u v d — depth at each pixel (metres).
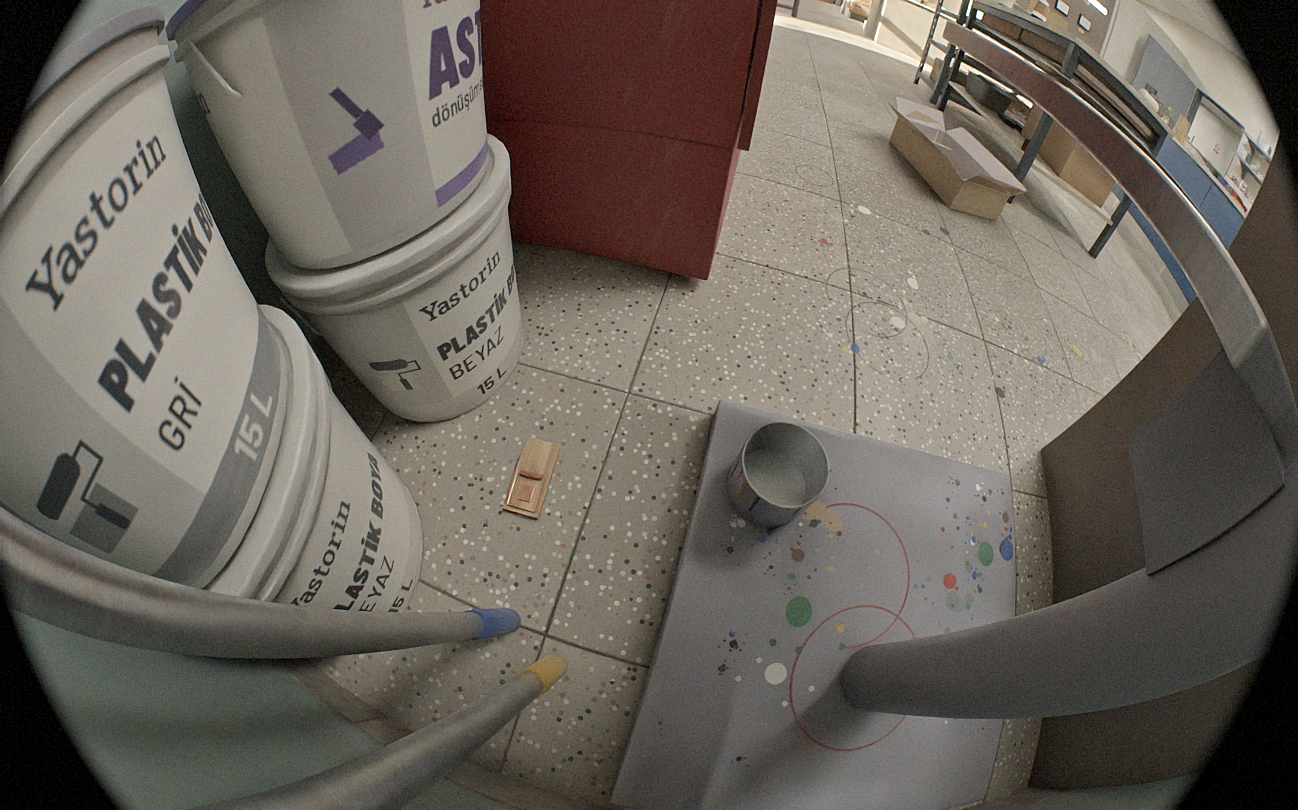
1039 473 0.554
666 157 0.548
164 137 0.093
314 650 0.119
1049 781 0.209
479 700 0.200
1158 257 1.296
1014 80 0.141
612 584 0.465
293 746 0.165
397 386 0.474
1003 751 0.297
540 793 0.304
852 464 0.518
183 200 0.122
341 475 0.293
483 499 0.511
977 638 0.212
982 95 1.329
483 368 0.534
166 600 0.054
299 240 0.285
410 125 0.266
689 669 0.381
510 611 0.413
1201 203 0.756
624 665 0.413
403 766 0.093
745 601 0.423
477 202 0.374
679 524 0.510
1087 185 0.943
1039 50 0.807
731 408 0.557
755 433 0.463
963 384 0.653
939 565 0.439
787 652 0.390
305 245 0.291
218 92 0.146
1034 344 0.735
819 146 1.119
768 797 0.294
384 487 0.386
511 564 0.469
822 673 0.375
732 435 0.535
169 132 0.097
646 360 0.642
